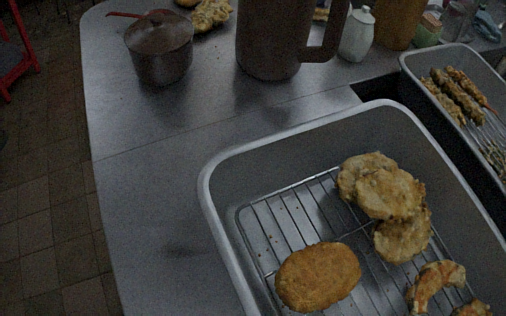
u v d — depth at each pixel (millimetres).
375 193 312
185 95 464
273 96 477
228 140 422
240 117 447
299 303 263
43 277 1150
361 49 520
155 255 325
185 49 439
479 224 296
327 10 609
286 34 424
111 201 356
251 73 493
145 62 425
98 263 1225
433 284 281
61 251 1229
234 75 498
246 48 463
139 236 335
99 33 550
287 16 401
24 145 1529
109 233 333
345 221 364
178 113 442
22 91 1771
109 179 372
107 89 462
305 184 362
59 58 1972
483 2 878
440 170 338
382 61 565
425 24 577
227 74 498
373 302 286
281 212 366
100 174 375
